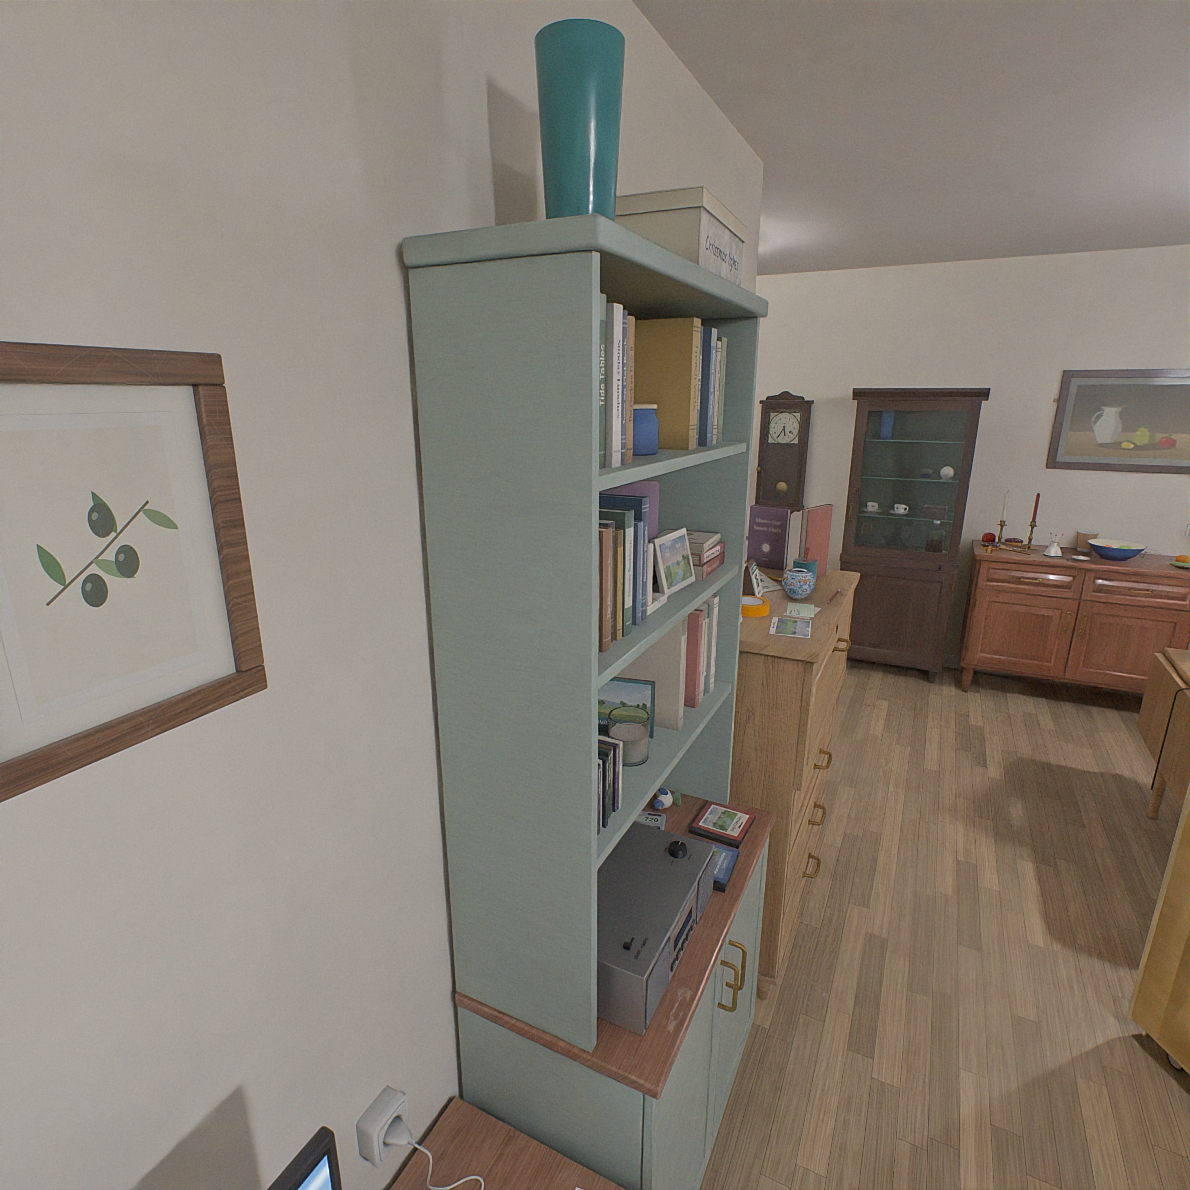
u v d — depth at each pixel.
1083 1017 2.027
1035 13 1.423
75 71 0.561
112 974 0.683
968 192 2.682
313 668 0.863
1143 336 3.771
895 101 1.851
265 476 0.767
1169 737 2.599
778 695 1.791
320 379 0.817
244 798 0.795
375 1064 1.073
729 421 1.534
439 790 1.133
